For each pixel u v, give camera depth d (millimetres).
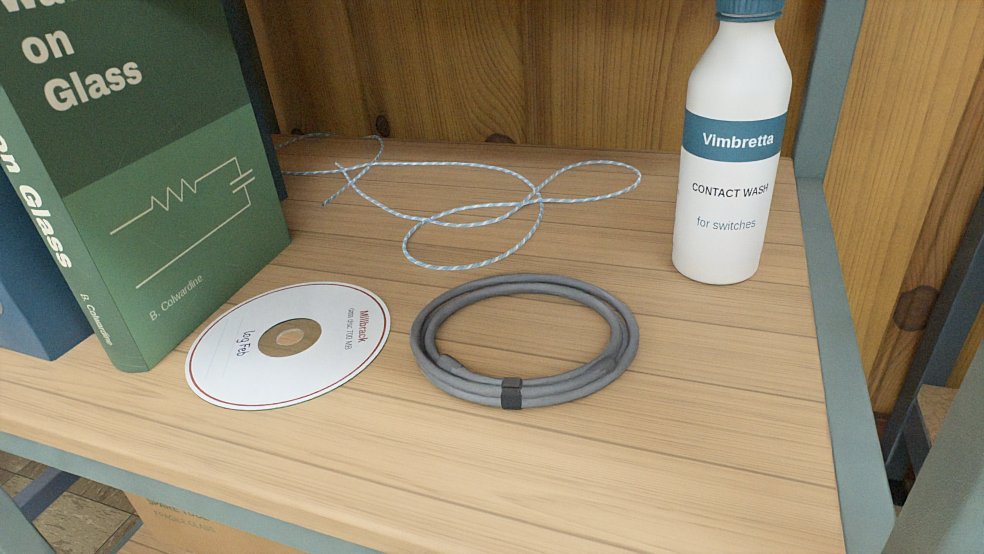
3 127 262
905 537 168
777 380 290
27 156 269
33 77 265
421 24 637
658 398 288
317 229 474
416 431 284
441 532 237
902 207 566
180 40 339
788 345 311
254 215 414
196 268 368
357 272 413
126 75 308
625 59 584
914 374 614
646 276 377
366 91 705
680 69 571
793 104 552
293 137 678
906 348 643
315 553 278
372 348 338
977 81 498
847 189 575
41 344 349
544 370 312
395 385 313
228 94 379
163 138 335
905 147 538
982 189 516
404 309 370
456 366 298
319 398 309
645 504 239
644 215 445
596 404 288
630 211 452
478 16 611
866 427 284
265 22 701
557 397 282
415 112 697
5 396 333
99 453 301
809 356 302
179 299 357
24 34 260
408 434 283
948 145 526
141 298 331
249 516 282
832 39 457
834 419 290
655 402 286
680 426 272
